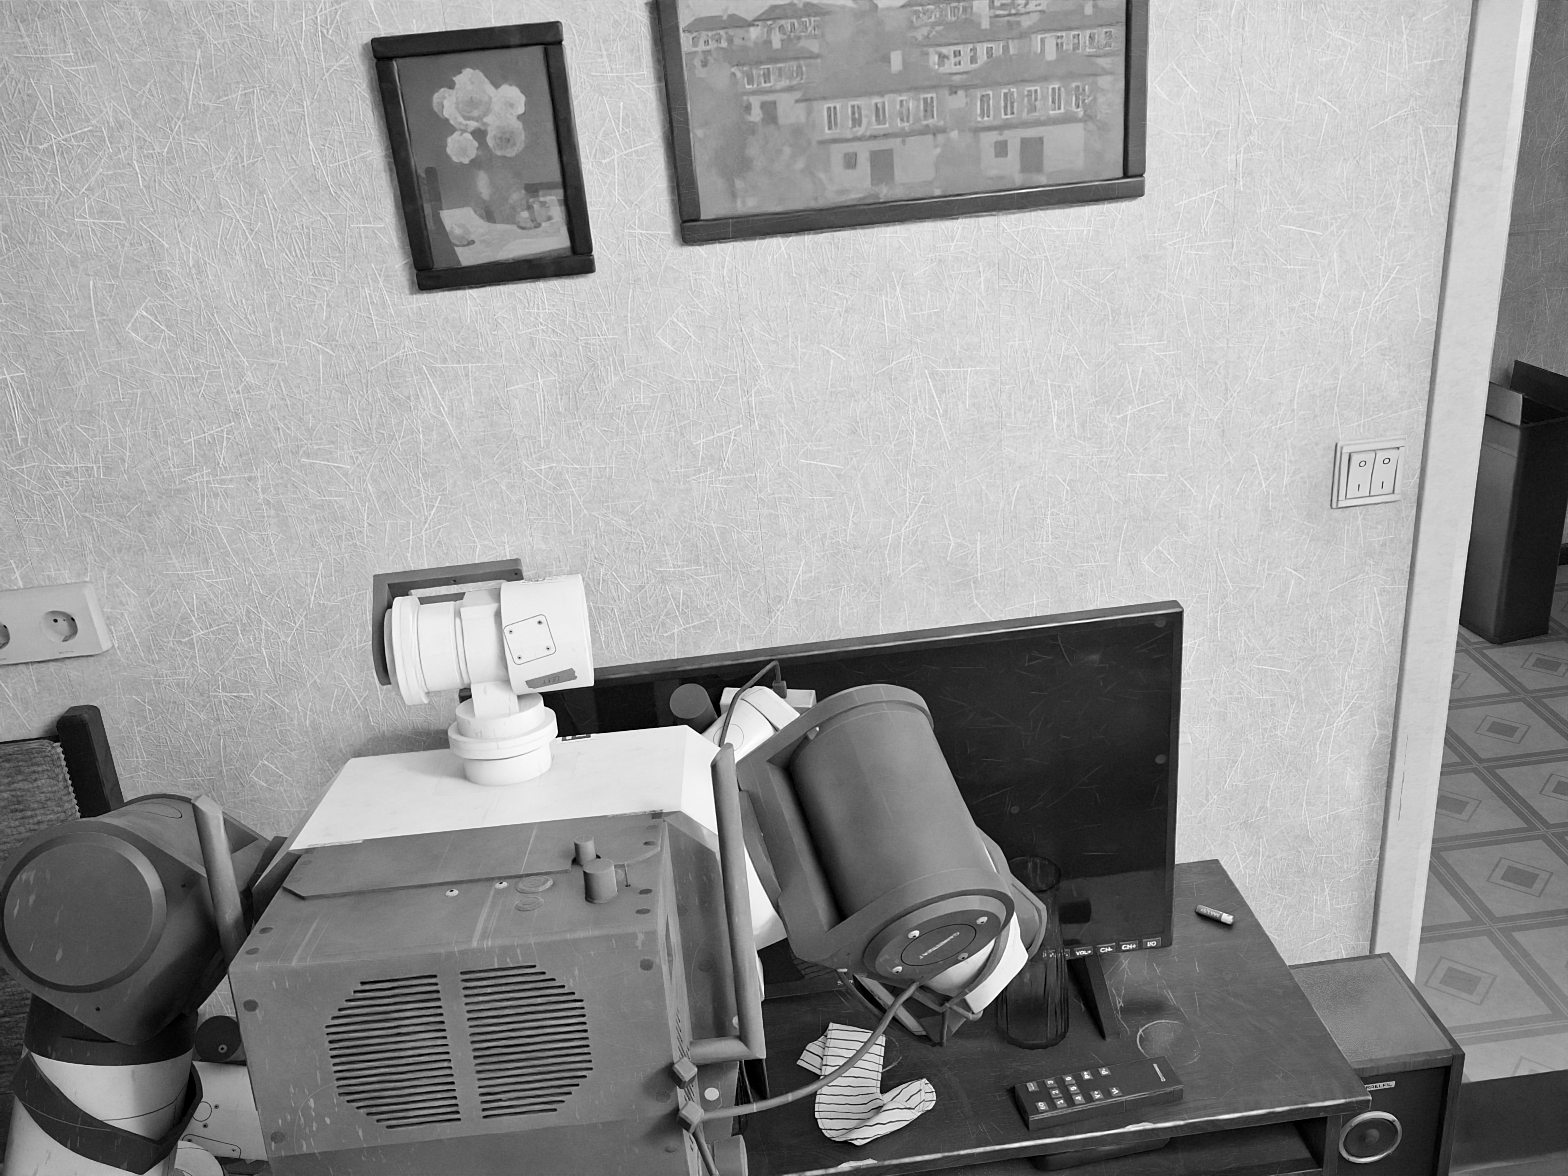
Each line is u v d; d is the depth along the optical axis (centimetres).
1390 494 167.7
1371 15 146.5
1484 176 153.0
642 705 144.3
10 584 156.9
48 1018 80.7
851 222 147.6
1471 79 148.8
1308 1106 147.0
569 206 144.2
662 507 160.6
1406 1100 177.0
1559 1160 214.5
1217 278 156.1
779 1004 166.8
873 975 82.6
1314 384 162.2
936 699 147.3
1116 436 162.4
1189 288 156.2
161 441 152.1
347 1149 68.9
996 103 145.1
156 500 154.6
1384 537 171.0
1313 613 174.2
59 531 155.0
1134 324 157.3
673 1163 70.9
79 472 152.6
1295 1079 150.2
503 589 82.9
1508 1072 230.7
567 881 71.6
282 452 153.8
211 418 151.6
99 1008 77.1
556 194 144.5
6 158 139.5
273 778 169.6
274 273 146.3
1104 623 145.7
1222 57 146.7
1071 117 146.4
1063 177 148.8
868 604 167.9
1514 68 148.7
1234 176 151.8
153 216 142.9
